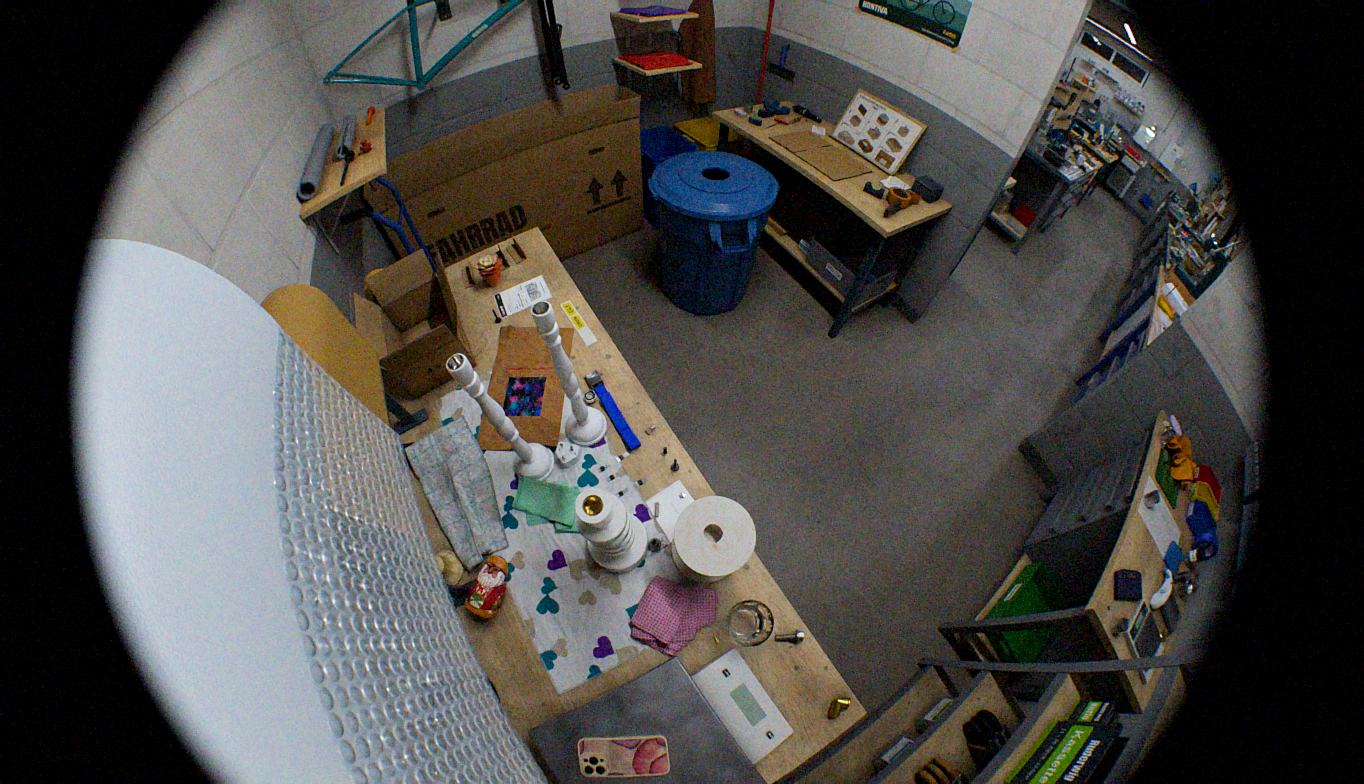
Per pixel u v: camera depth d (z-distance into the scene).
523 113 1.784
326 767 0.068
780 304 2.278
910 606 1.458
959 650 1.332
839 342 2.150
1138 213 3.822
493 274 1.076
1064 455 1.531
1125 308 2.124
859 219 2.208
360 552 0.562
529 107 1.777
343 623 0.135
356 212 0.985
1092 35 2.806
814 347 2.130
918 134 1.515
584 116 1.735
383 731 0.112
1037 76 0.885
